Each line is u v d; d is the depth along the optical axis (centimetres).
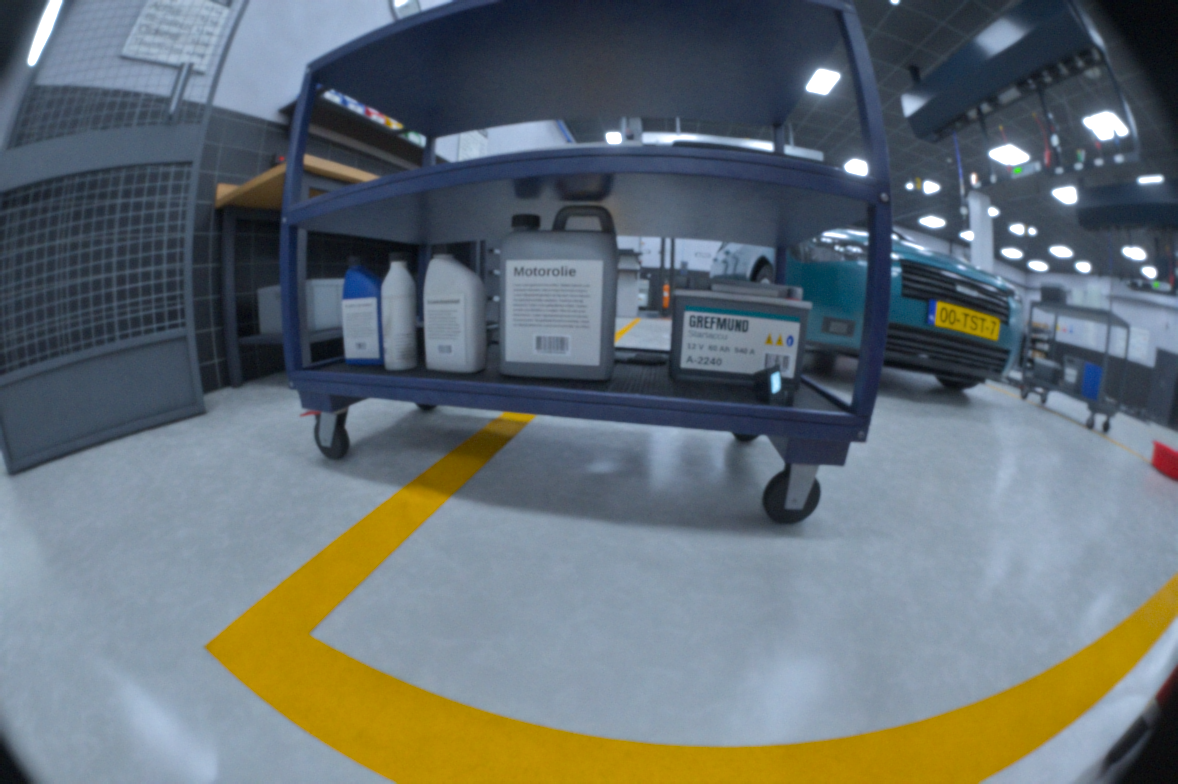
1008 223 463.1
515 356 61.5
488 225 78.1
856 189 35.0
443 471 72.0
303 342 116.1
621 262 642.6
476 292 62.7
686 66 54.0
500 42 48.1
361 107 149.8
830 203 39.9
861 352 42.4
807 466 49.7
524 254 56.7
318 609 34.0
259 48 86.6
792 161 36.3
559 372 61.2
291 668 25.2
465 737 22.8
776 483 53.3
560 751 22.3
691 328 62.1
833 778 15.6
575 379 61.5
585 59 54.9
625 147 40.6
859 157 517.0
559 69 59.0
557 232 55.4
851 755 17.1
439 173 46.3
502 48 50.2
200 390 92.5
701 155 38.9
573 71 59.8
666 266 1081.9
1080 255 334.9
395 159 222.4
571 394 51.1
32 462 32.1
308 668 25.9
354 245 205.9
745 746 21.2
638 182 45.2
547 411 52.5
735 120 74.6
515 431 95.4
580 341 59.3
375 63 48.1
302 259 108.5
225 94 84.8
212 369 124.0
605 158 41.5
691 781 18.8
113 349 60.8
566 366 60.8
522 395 52.7
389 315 64.9
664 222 70.2
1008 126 186.4
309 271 175.0
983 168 328.0
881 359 40.2
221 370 129.1
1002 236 554.6
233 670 22.0
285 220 53.9
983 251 443.2
